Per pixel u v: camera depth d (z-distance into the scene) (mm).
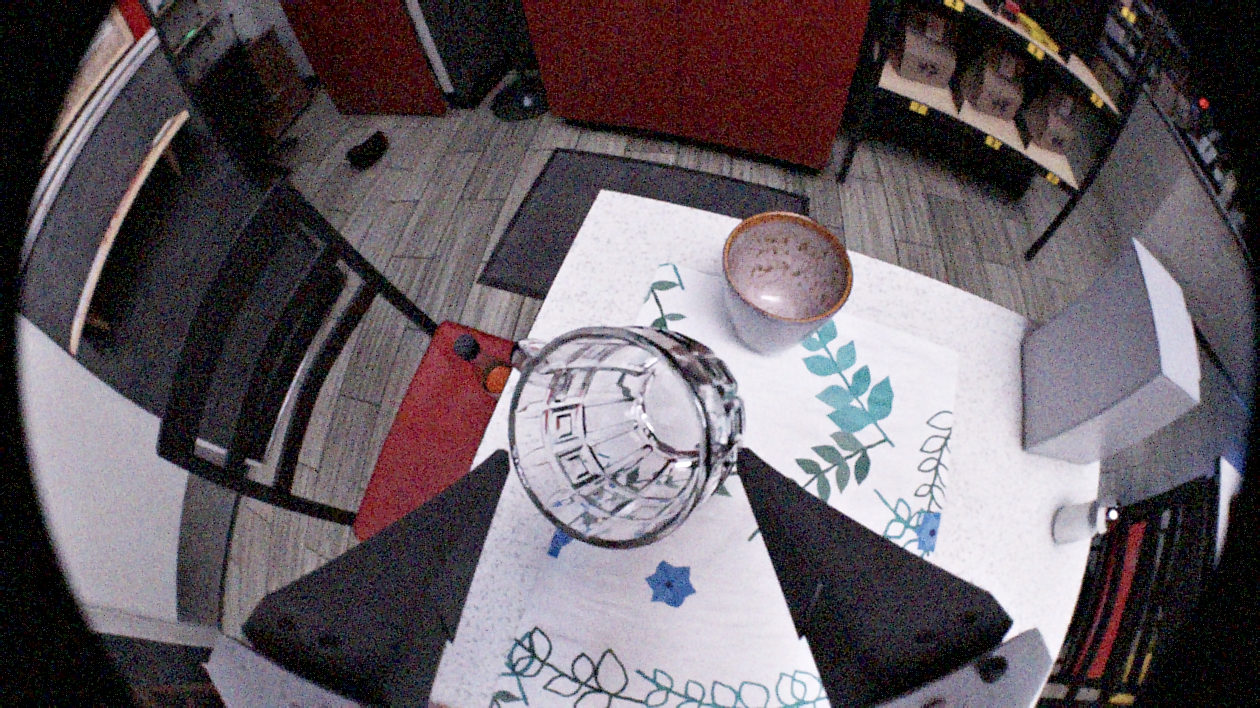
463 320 1241
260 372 420
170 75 376
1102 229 1228
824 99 1027
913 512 270
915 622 63
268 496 416
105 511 343
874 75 946
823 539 99
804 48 911
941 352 319
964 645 52
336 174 1635
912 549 259
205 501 869
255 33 1561
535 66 1768
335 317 1295
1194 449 594
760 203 1328
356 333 1258
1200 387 705
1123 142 982
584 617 263
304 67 2012
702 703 229
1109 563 369
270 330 428
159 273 592
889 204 1309
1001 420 288
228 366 915
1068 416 216
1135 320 142
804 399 315
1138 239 999
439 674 244
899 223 1274
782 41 918
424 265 1341
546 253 1306
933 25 820
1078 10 430
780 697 225
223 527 945
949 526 261
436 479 579
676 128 1333
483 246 1347
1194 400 86
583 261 381
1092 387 190
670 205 400
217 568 875
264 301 1020
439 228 1401
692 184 1378
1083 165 1422
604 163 1448
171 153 473
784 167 1399
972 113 934
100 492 339
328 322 1289
